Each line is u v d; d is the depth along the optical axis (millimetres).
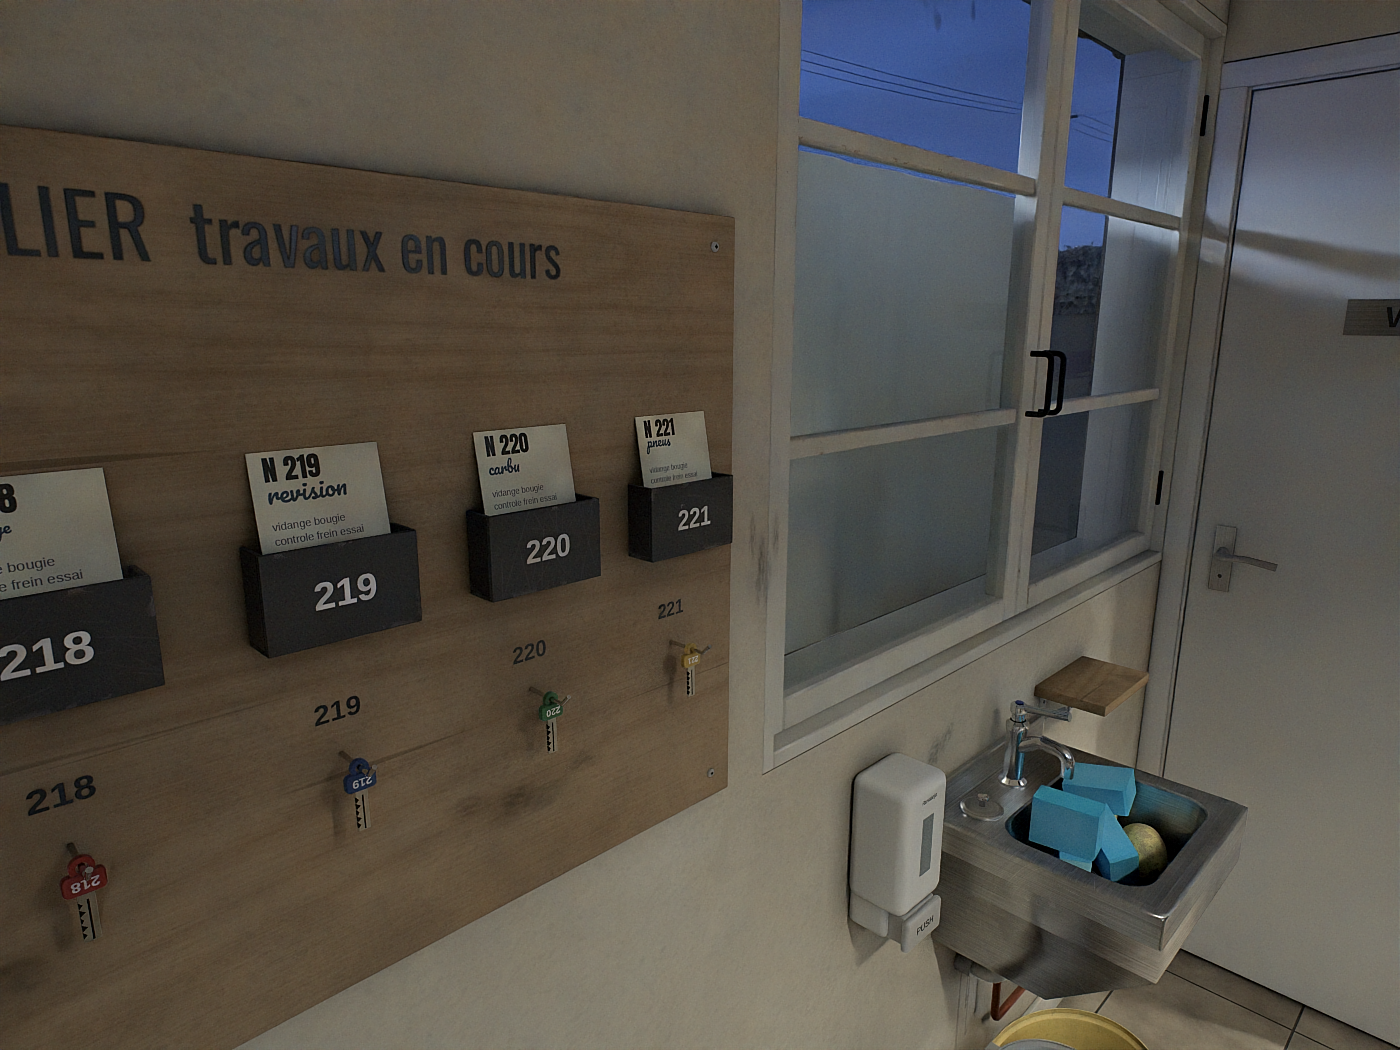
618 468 816
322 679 646
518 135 707
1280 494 1893
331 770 662
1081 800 1393
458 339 680
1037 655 1633
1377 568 1794
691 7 812
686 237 831
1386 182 1692
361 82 614
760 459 983
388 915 717
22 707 490
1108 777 1496
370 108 621
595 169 765
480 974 815
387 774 696
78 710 539
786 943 1178
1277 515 1903
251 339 575
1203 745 2081
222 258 556
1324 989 1980
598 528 766
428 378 668
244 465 584
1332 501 1830
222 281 558
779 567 1079
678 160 830
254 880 633
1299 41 1739
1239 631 1990
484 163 690
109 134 518
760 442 978
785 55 910
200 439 563
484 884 782
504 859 793
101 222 508
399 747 700
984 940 1402
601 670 841
